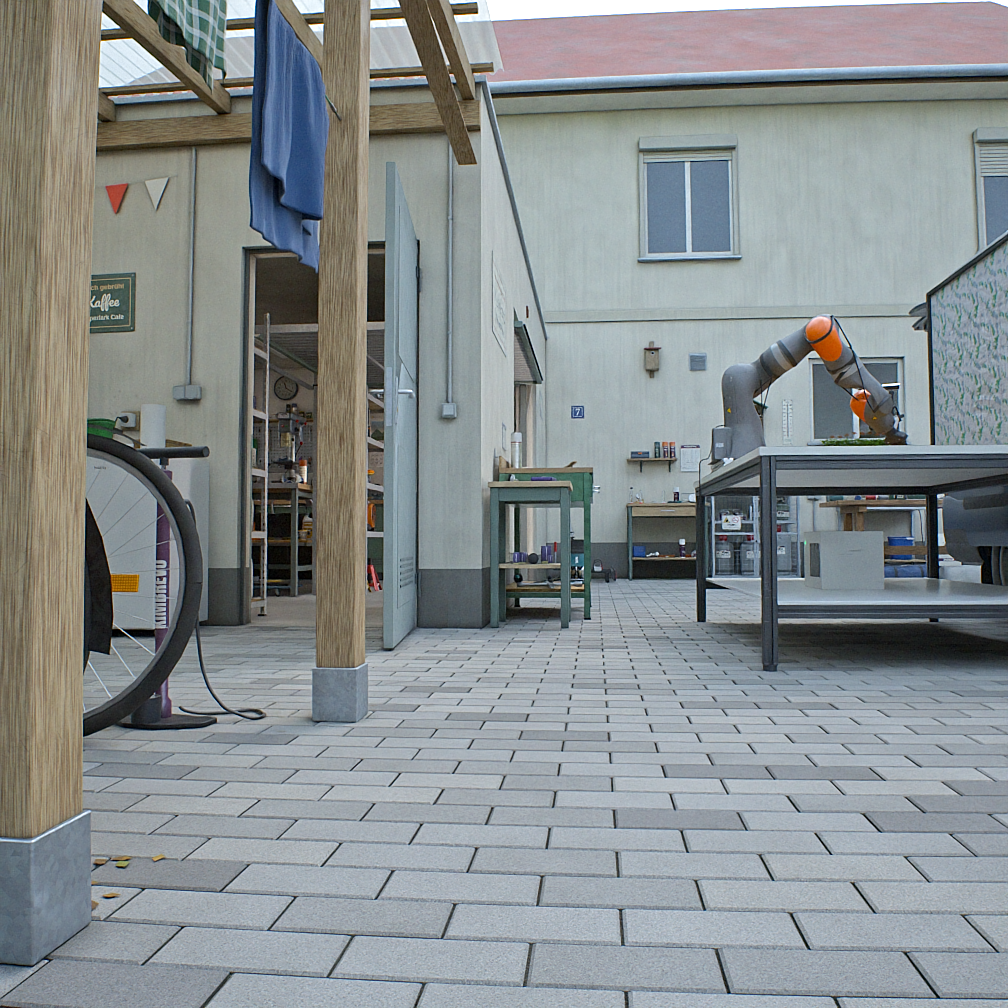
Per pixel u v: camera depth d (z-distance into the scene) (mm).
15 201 938
